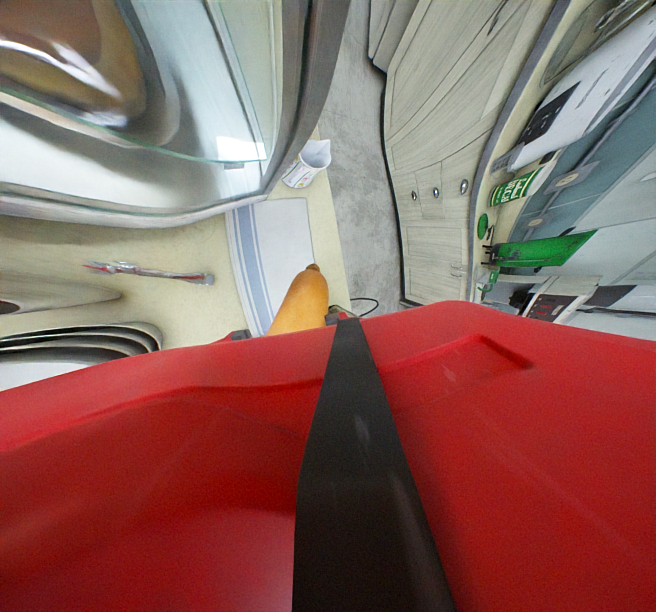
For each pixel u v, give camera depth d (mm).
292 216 375
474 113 839
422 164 1092
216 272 329
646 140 888
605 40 911
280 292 413
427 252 1485
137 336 228
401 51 1042
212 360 52
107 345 198
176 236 260
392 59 1084
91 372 58
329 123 1080
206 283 304
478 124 829
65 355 179
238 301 373
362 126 1218
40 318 231
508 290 1115
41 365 200
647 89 871
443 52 907
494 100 792
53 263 221
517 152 808
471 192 911
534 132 822
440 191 1079
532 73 720
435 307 68
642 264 951
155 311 273
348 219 1455
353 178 1353
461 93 866
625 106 902
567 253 844
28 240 213
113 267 209
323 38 73
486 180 867
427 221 1332
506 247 1000
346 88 1081
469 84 845
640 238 934
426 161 1058
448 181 995
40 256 218
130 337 215
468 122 857
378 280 1817
